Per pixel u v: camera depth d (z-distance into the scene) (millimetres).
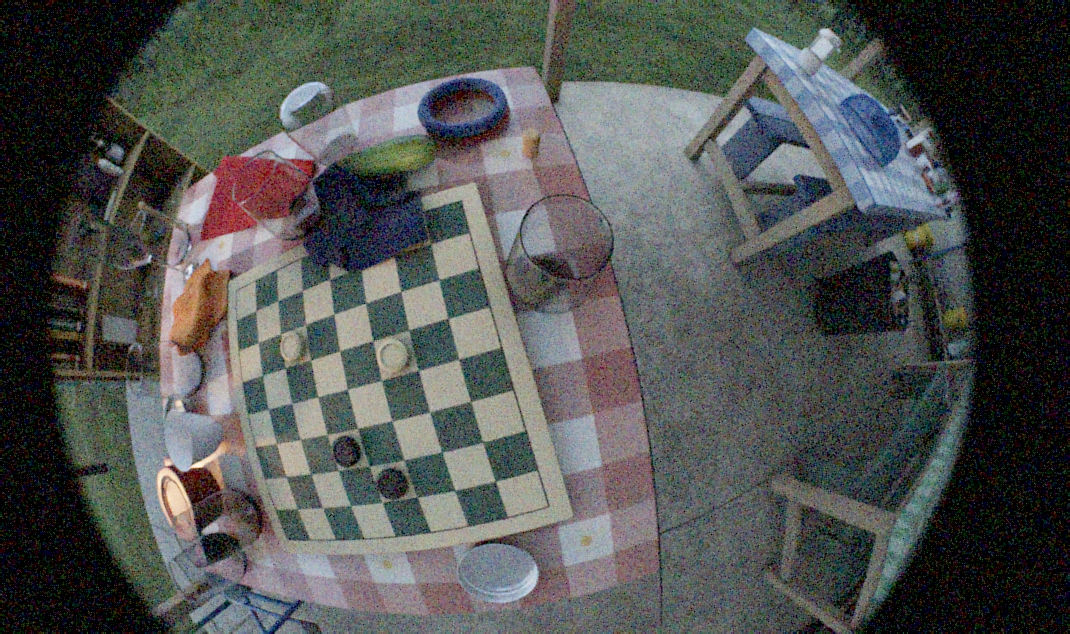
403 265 285
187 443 217
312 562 236
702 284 1083
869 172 372
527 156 317
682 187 1162
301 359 267
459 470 253
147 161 543
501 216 308
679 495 940
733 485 940
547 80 1091
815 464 832
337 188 275
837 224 683
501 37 1392
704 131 1010
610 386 280
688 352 1036
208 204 317
